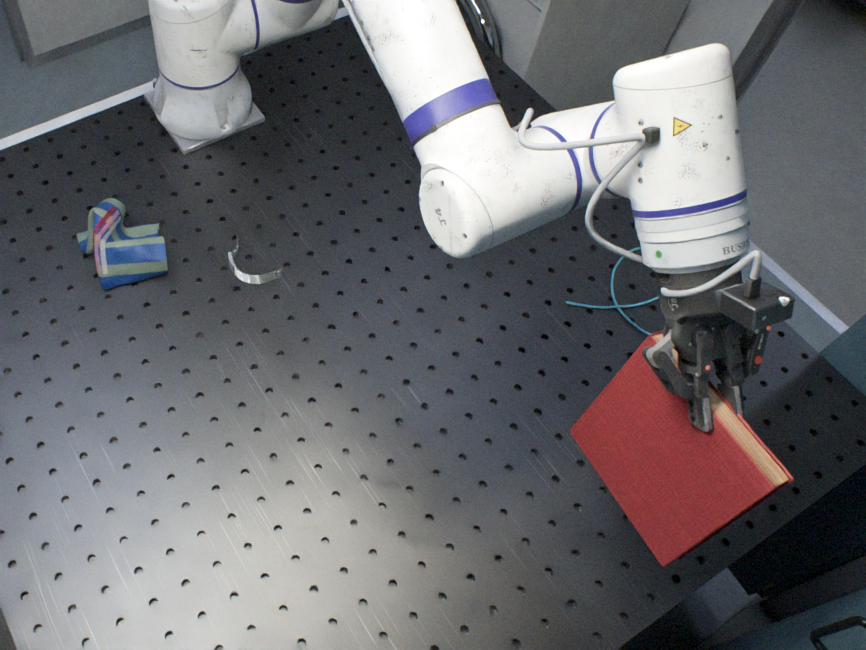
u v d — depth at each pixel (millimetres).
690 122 688
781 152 2699
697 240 716
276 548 1117
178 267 1377
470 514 1145
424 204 825
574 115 821
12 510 1143
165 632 1056
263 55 1675
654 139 699
